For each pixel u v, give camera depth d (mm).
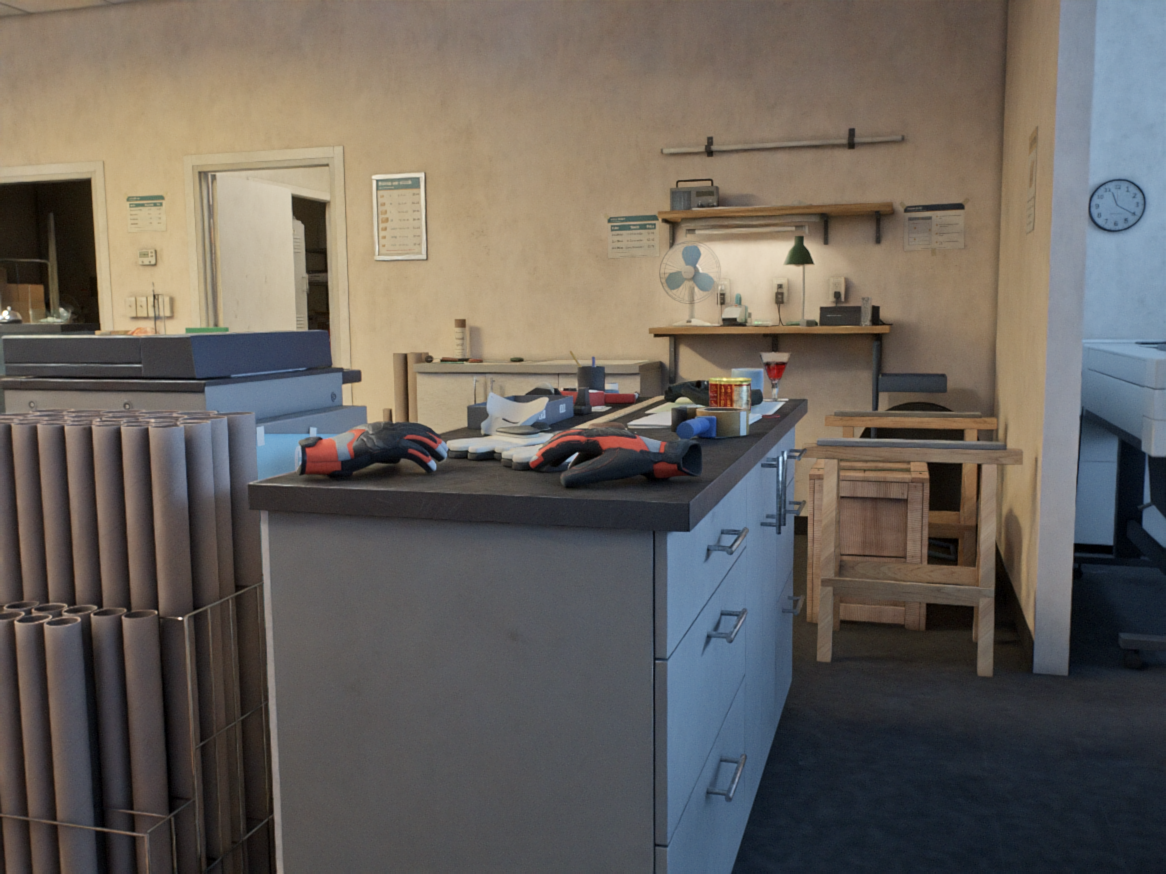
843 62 5177
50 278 7583
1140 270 6101
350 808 1575
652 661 1409
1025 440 3765
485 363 5461
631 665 1419
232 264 6581
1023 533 3754
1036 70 3716
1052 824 2385
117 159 6467
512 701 1476
